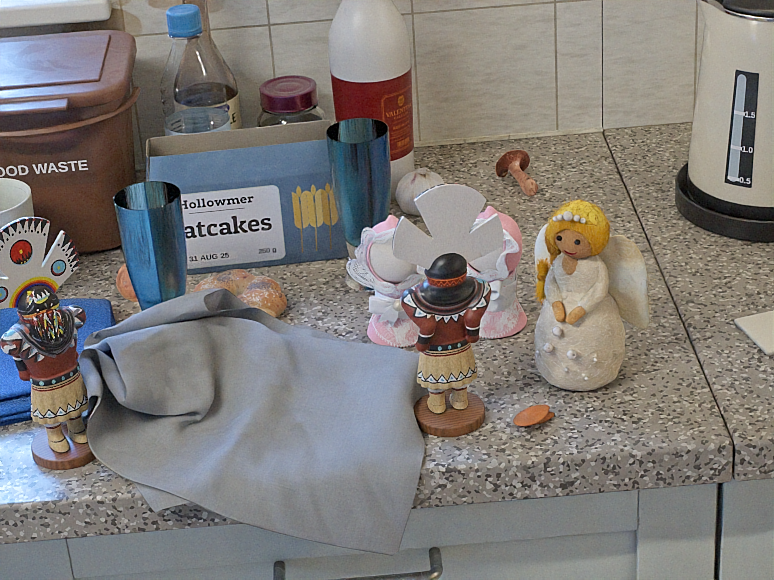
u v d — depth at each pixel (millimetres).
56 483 1332
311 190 1594
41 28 1776
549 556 1422
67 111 1586
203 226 1599
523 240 1642
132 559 1390
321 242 1621
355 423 1357
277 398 1377
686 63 1826
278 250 1620
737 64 1561
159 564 1394
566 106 1842
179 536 1382
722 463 1329
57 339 1308
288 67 1803
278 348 1412
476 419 1356
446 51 1805
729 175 1602
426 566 1419
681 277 1557
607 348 1375
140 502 1316
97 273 1638
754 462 1330
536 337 1400
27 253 1284
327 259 1631
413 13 1782
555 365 1385
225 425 1377
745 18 1542
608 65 1822
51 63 1631
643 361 1435
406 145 1715
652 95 1842
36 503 1312
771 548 1422
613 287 1387
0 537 1324
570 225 1340
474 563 1421
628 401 1382
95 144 1607
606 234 1349
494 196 1730
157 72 1798
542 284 1406
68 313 1317
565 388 1395
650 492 1387
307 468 1321
